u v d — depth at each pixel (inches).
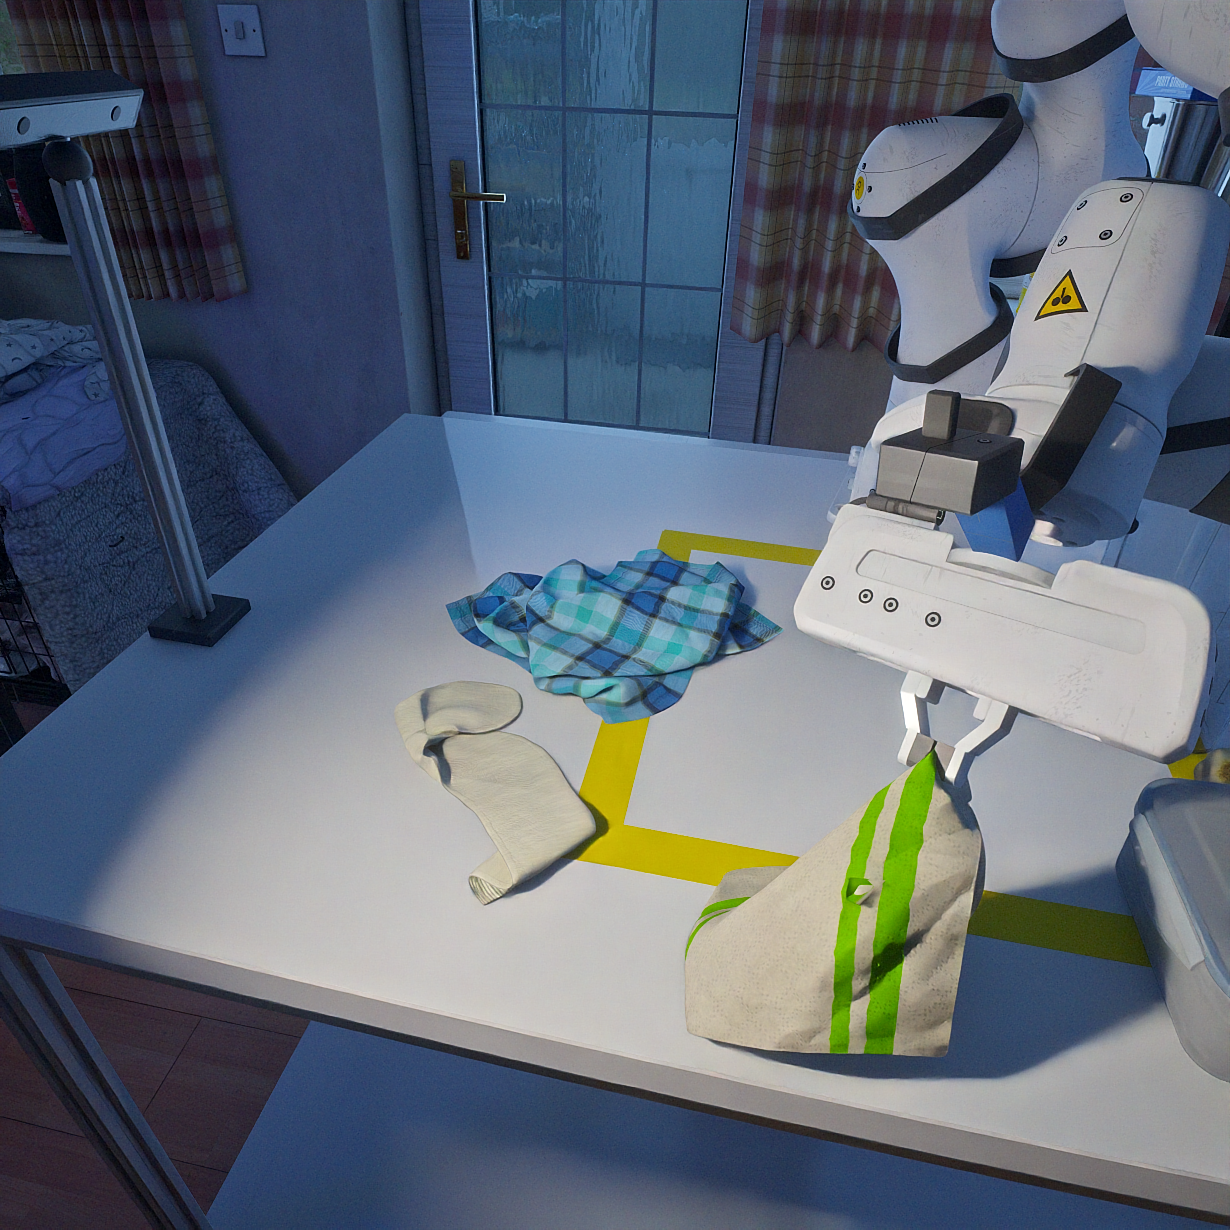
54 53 63.73
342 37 63.79
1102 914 19.75
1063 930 19.36
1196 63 16.39
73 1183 44.22
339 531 34.11
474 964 18.27
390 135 68.87
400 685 26.11
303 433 83.63
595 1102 40.26
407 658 27.25
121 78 22.28
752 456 41.57
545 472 39.33
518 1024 17.17
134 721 24.37
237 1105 47.96
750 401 80.40
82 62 62.57
